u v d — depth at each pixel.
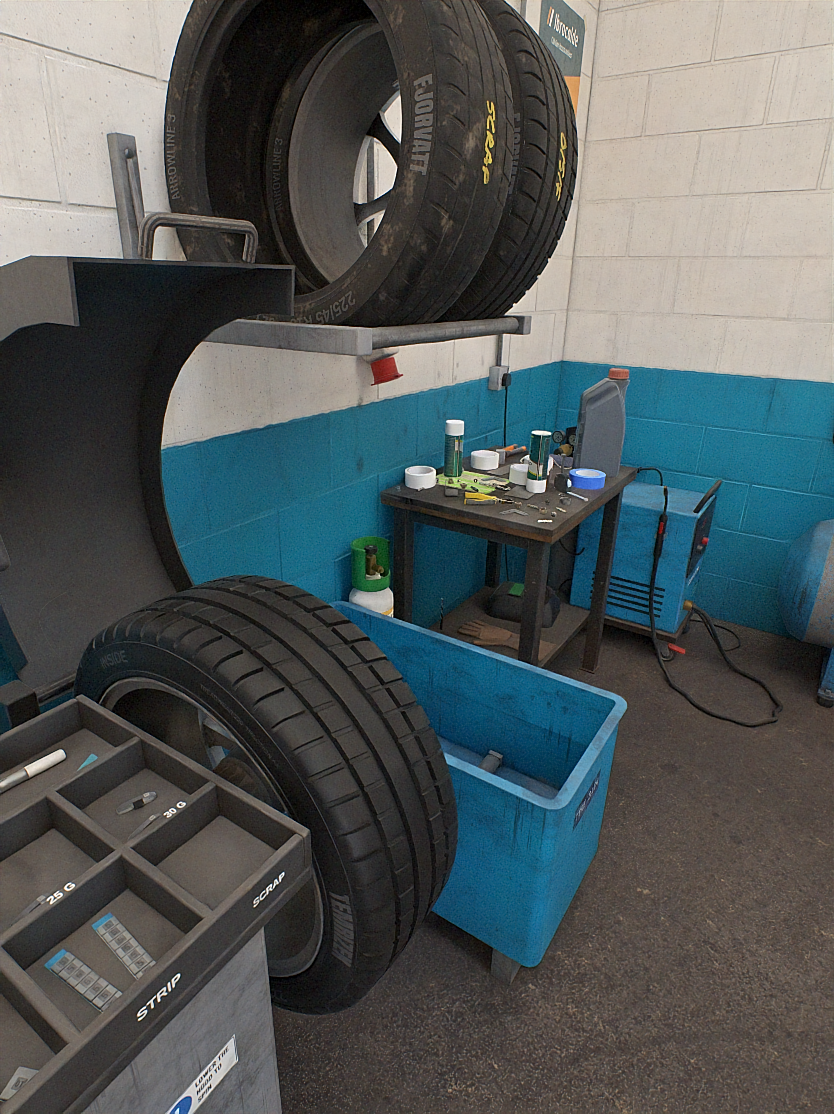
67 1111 0.514
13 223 1.067
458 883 1.445
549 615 2.486
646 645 2.874
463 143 0.929
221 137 1.302
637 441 3.063
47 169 1.090
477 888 1.415
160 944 0.641
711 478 2.933
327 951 0.848
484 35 0.967
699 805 1.995
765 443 2.767
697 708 2.452
